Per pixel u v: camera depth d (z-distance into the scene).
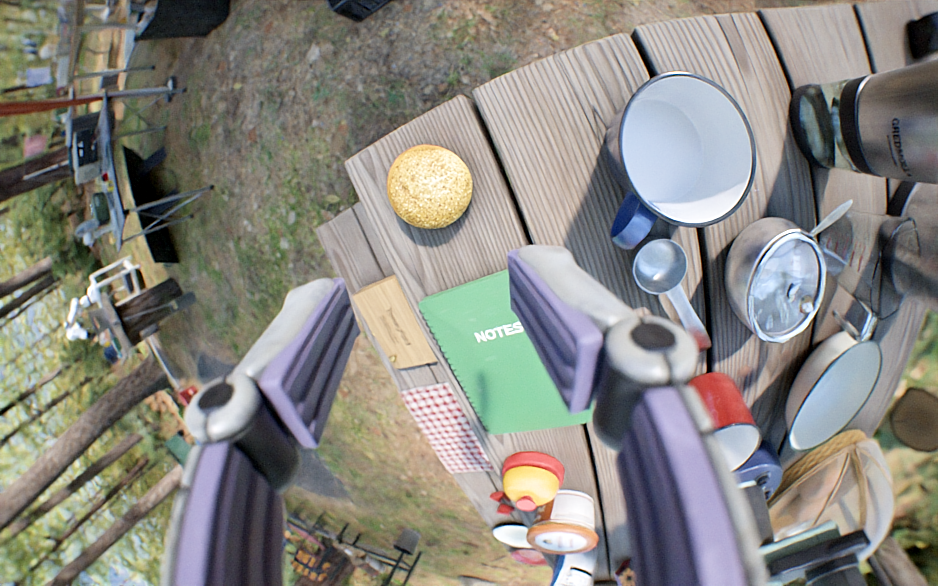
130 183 1.405
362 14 0.813
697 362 0.236
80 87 2.586
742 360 0.215
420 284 0.313
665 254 0.215
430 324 0.313
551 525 0.316
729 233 0.186
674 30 0.140
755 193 0.164
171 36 0.851
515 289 0.065
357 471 2.167
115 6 1.243
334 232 0.718
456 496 1.814
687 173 0.183
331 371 0.054
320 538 4.371
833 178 0.111
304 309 0.054
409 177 0.233
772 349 0.196
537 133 0.218
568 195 0.229
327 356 0.052
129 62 1.042
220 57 1.104
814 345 0.168
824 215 0.130
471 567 2.483
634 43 0.171
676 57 0.150
